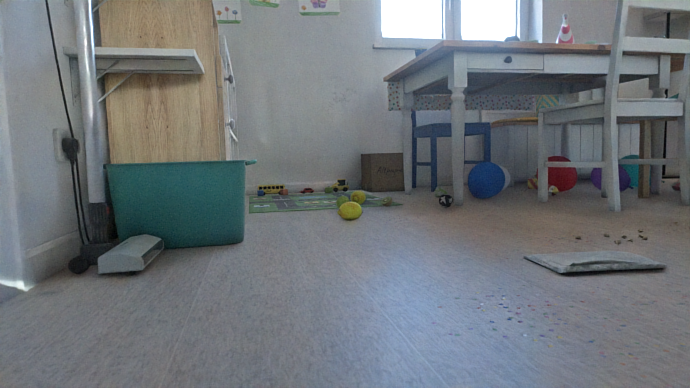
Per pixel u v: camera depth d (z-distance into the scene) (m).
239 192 1.286
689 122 1.843
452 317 0.664
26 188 0.930
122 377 0.509
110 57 1.200
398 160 3.050
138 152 1.458
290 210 2.081
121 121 1.440
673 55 2.271
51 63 1.078
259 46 3.083
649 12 3.487
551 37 3.559
